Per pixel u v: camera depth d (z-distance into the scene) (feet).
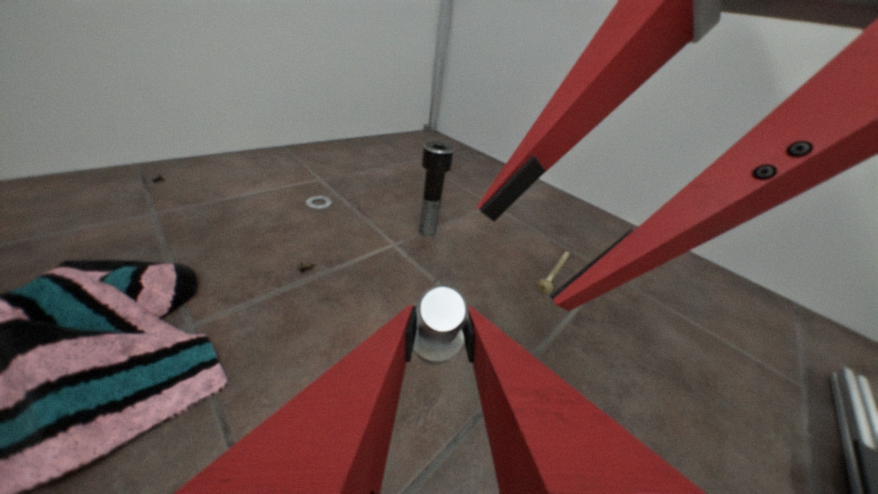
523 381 0.204
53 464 0.545
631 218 1.902
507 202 0.420
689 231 0.244
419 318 0.348
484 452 0.729
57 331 0.628
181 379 0.739
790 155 0.208
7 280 0.898
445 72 2.588
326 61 1.961
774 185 0.220
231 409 0.718
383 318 1.009
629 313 1.216
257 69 1.726
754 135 0.226
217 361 0.793
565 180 2.137
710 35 1.368
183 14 1.407
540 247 1.514
